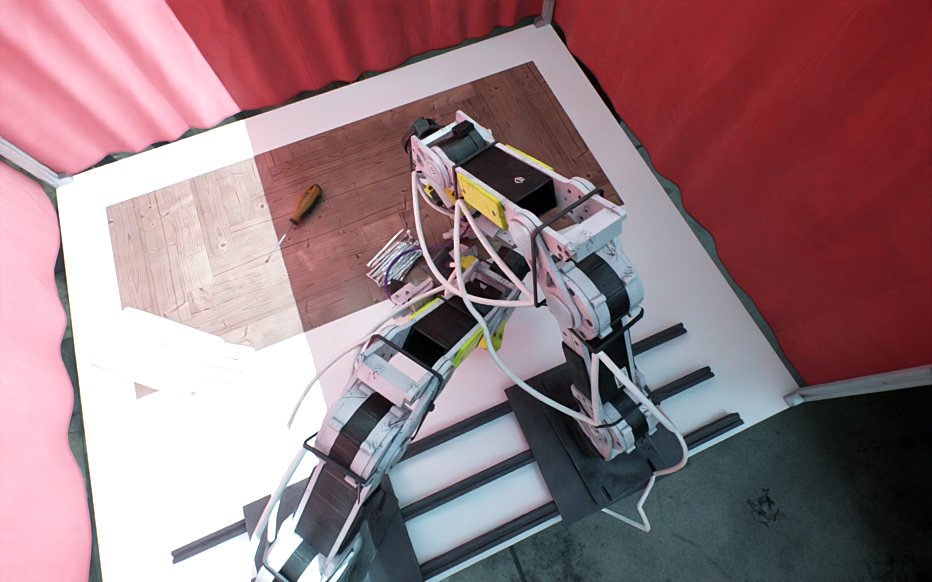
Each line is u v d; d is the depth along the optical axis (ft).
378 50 3.154
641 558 4.480
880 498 4.648
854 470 4.745
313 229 2.865
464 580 4.430
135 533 2.266
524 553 4.507
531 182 1.436
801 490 4.682
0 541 1.851
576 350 1.593
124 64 2.601
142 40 2.499
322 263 2.780
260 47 2.811
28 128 2.661
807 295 2.275
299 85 3.212
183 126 3.119
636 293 1.353
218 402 2.491
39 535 2.013
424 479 2.341
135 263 2.794
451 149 1.688
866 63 1.640
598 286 1.312
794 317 2.408
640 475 2.227
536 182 1.429
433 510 2.289
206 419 2.460
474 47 3.405
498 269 2.120
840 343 2.172
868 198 1.796
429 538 2.244
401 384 1.269
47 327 2.539
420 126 1.987
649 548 4.510
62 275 5.639
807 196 2.051
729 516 4.604
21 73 2.441
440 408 2.467
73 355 5.274
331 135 3.125
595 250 1.238
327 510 1.560
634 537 4.546
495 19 3.409
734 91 2.219
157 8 2.430
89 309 2.693
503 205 1.407
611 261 1.338
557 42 3.414
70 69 2.495
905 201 1.691
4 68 2.395
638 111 2.952
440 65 3.345
